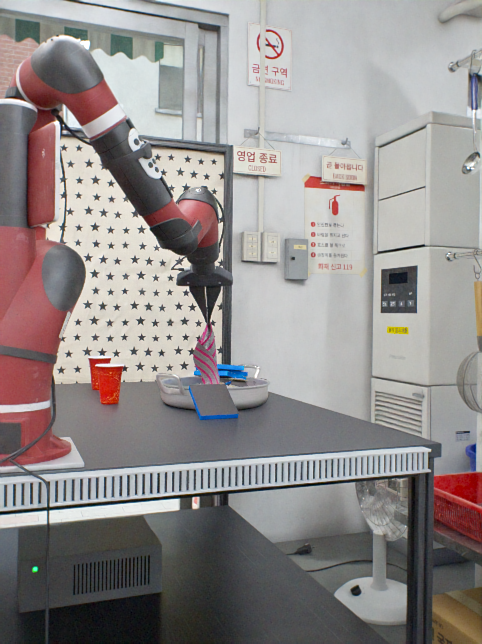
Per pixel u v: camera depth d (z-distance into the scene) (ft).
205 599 5.390
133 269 7.772
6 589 5.543
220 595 5.470
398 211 8.653
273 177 8.808
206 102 8.703
